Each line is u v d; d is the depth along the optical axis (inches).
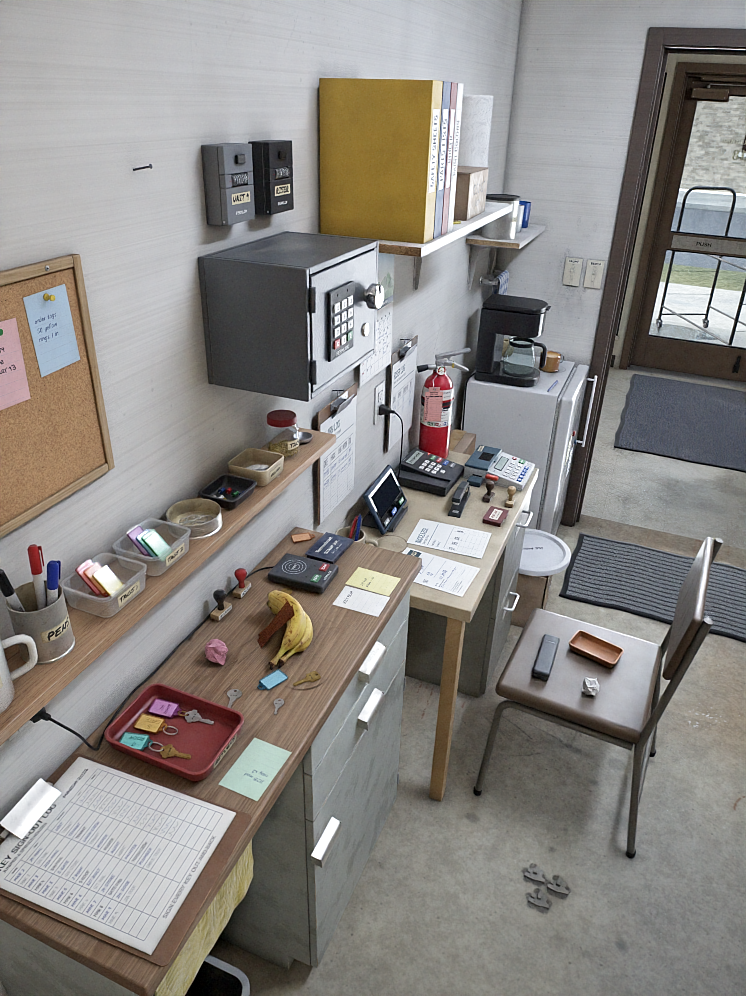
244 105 46.40
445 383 91.78
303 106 53.23
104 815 40.03
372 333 54.96
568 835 80.03
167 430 46.41
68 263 35.03
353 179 56.54
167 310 43.77
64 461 37.94
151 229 40.82
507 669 78.28
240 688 49.35
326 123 55.33
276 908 61.86
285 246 49.01
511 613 107.41
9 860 37.39
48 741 41.89
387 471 83.60
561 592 119.83
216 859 38.01
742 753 90.75
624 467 162.22
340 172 56.68
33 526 37.31
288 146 49.44
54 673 35.30
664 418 187.85
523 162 113.12
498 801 83.84
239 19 43.88
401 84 51.93
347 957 67.83
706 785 86.32
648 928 70.81
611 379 213.98
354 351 52.22
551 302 121.42
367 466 83.69
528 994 65.22
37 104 31.85
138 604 40.29
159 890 36.30
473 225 67.80
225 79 43.96
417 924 70.83
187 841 38.80
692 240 202.44
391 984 65.77
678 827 81.13
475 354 122.49
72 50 32.92
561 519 139.40
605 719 72.16
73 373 37.18
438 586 72.03
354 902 72.67
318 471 69.19
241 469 52.41
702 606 63.89
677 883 75.10
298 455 57.45
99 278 37.89
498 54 97.49
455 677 73.69
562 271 118.42
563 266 117.99
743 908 72.70
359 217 57.77
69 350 36.53
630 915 71.99
